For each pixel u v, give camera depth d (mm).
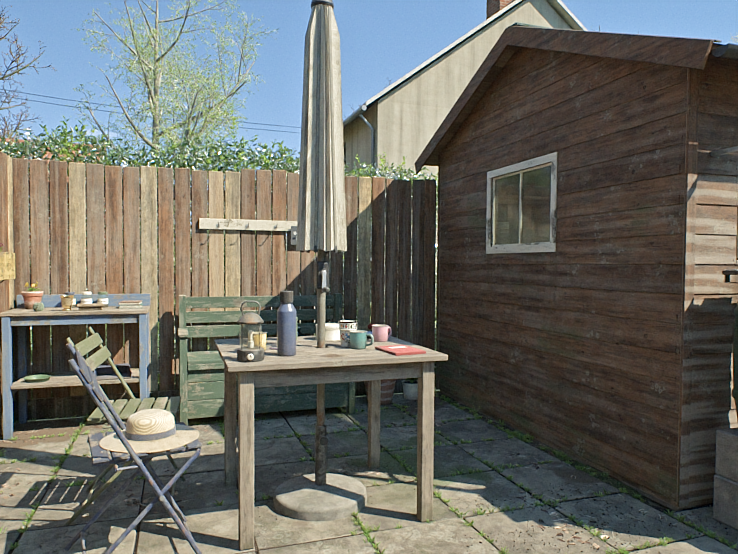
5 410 3539
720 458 2470
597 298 3083
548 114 3480
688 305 2546
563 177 3347
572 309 3274
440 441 3575
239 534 2197
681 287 2568
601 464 3056
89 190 4059
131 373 3811
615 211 2953
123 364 3935
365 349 2564
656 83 2697
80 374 1832
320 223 2535
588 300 3150
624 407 2901
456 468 3101
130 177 4144
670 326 2630
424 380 2426
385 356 2372
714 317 2619
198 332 4239
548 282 3482
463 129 4504
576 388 3249
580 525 2440
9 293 3817
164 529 2366
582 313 3199
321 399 2635
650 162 2733
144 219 4186
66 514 2502
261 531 2356
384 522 2444
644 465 2780
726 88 2600
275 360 2256
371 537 2312
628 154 2862
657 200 2693
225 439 2818
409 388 4646
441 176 4874
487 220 4142
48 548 2205
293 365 2202
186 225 4283
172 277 4264
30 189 3936
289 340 2352
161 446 2029
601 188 3051
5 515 2489
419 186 4898
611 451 2990
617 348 2946
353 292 4735
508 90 3894
